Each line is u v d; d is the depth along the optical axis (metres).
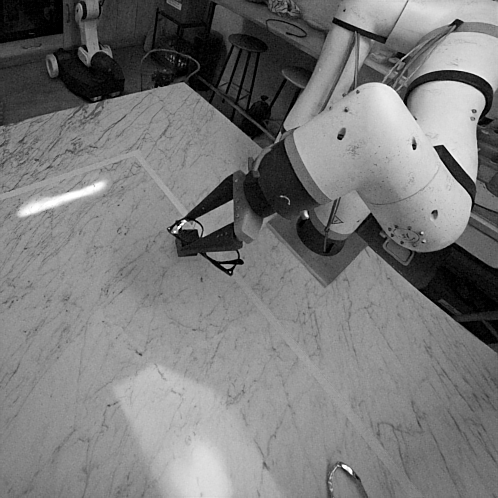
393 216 0.331
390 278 0.775
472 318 1.256
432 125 0.371
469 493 0.493
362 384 0.576
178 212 0.902
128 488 0.439
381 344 0.640
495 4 0.474
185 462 0.467
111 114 1.221
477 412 0.570
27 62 2.941
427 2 0.506
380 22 0.563
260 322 0.671
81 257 0.763
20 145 1.038
